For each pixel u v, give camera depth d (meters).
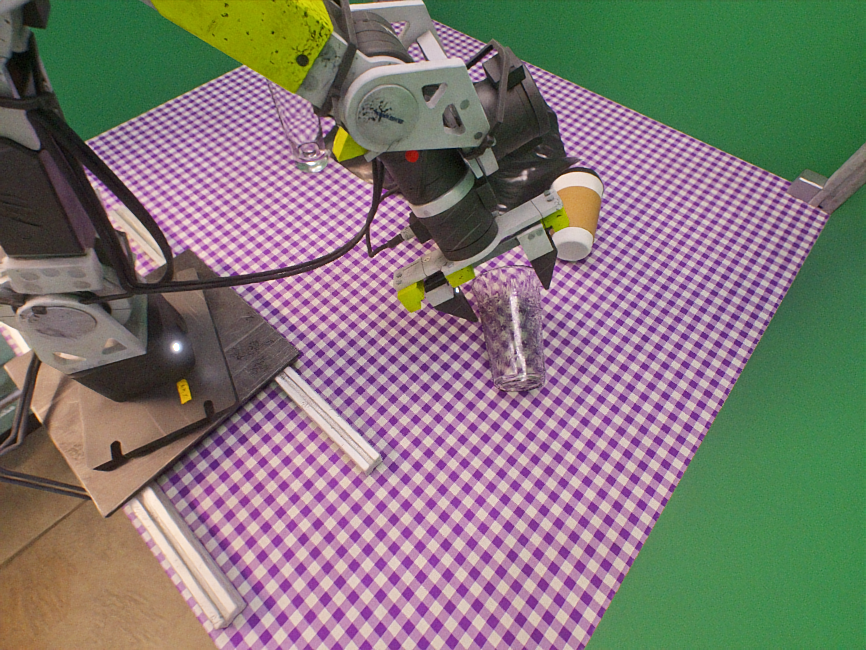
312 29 0.201
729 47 0.547
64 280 0.268
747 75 0.553
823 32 0.482
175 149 0.625
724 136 0.617
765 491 0.256
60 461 1.087
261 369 0.417
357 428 0.415
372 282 0.504
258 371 0.416
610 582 0.350
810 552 0.191
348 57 0.217
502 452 0.404
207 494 0.383
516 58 0.278
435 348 0.460
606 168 0.610
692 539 0.295
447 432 0.413
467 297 0.494
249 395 0.404
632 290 0.501
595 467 0.397
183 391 0.395
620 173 0.605
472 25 0.776
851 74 0.488
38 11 0.182
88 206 0.234
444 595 0.345
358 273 0.511
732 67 0.558
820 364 0.304
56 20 0.535
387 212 0.563
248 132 0.646
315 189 0.584
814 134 0.546
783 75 0.529
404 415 0.422
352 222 0.553
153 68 0.642
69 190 0.248
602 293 0.498
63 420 0.390
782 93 0.541
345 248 0.383
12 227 0.235
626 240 0.541
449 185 0.317
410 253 0.527
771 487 0.253
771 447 0.285
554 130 0.642
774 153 0.589
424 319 0.479
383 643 0.329
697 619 0.230
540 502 0.381
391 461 0.399
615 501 0.382
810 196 0.568
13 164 0.209
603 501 0.382
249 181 0.591
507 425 0.417
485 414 0.423
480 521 0.373
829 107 0.519
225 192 0.580
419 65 0.229
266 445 0.406
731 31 0.535
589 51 0.667
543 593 0.346
